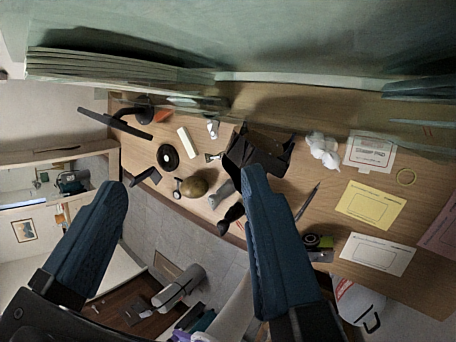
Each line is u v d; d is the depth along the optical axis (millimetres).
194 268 1245
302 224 238
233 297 343
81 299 51
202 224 1305
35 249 1842
